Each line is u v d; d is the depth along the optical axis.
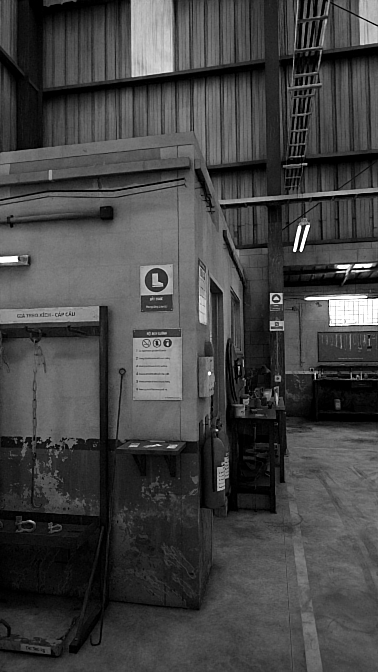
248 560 3.053
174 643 2.184
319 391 9.854
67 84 7.676
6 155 2.802
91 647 2.161
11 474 2.718
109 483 2.592
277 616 2.399
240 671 1.987
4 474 2.727
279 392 6.173
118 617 2.406
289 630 2.277
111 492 2.588
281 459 4.896
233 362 4.252
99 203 2.666
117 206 2.643
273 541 3.358
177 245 2.562
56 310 2.632
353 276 9.662
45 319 2.644
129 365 2.594
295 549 3.216
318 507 4.086
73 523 2.549
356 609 2.457
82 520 2.539
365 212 6.599
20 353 2.735
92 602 2.555
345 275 9.121
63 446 2.657
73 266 2.685
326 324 9.875
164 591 2.506
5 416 2.740
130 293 2.608
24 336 2.656
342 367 9.777
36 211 2.747
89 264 2.665
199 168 2.558
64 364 2.674
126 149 2.645
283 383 6.167
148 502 2.542
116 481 2.584
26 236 2.755
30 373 2.717
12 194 2.784
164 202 2.586
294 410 9.946
